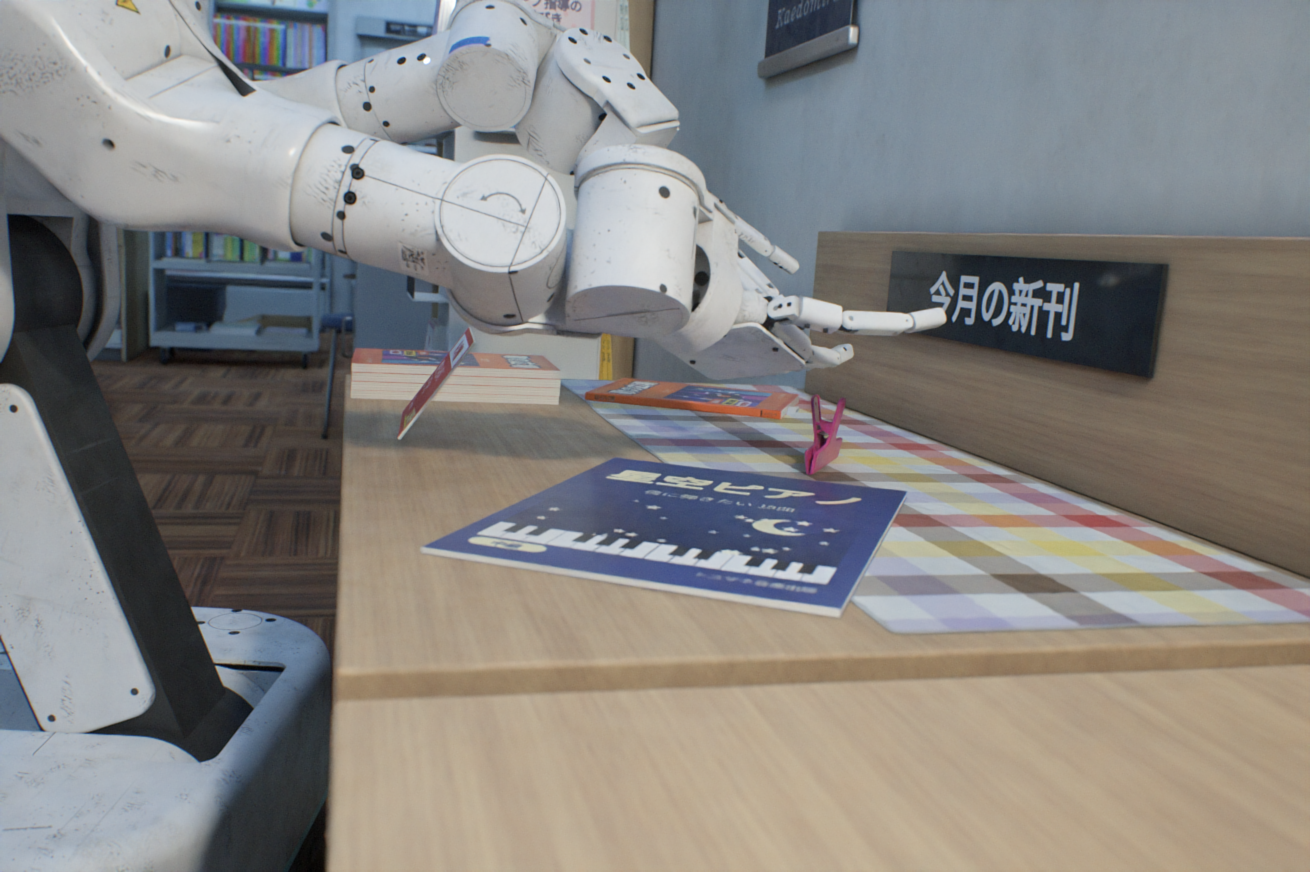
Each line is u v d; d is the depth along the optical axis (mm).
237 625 1124
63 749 850
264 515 3033
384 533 655
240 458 3731
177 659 919
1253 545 722
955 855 339
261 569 2564
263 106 680
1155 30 869
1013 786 386
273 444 3997
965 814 364
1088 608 591
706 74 1971
